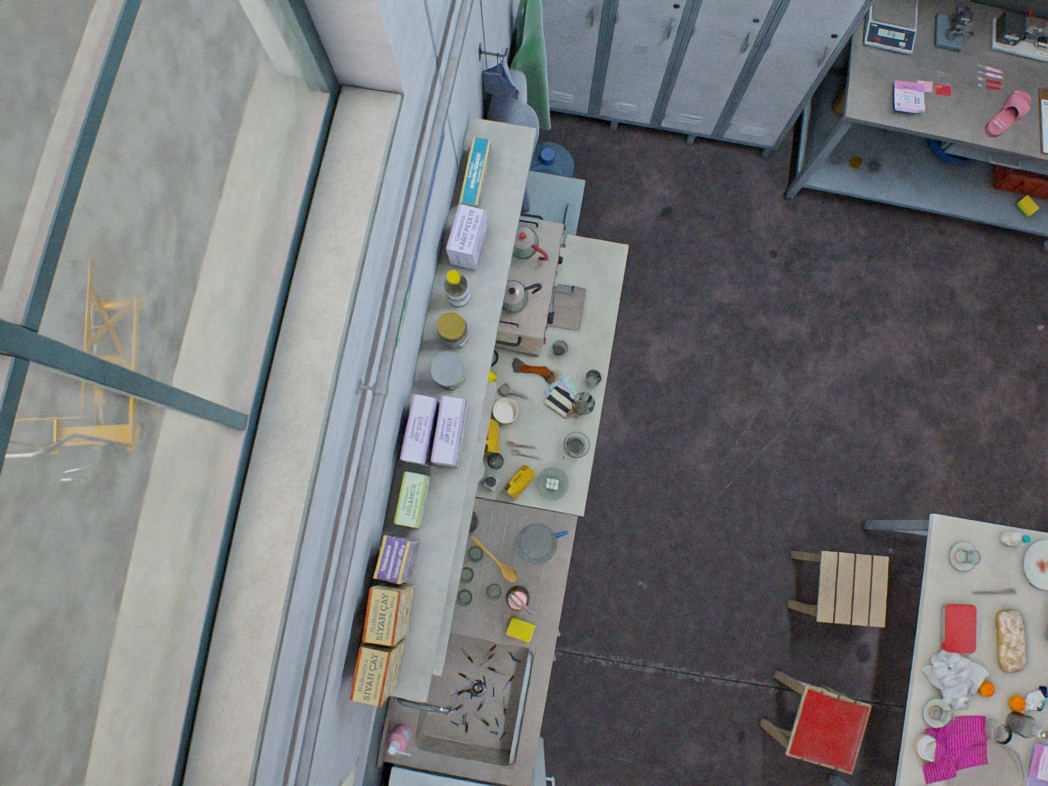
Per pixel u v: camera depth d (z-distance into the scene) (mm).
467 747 2901
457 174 2229
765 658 3663
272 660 1297
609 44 3341
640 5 3048
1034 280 3980
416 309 2002
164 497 1346
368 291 1487
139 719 1283
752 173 4066
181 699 1258
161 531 1337
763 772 3576
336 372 1383
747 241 4003
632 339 3915
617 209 4028
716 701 3630
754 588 3717
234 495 1326
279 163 1450
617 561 3736
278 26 1242
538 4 2631
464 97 2125
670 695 3634
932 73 3191
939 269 3986
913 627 3687
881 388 3881
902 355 3909
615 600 3706
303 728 1553
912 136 3894
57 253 748
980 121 3156
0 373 707
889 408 3864
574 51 3441
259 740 1278
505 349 3004
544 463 2933
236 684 1289
